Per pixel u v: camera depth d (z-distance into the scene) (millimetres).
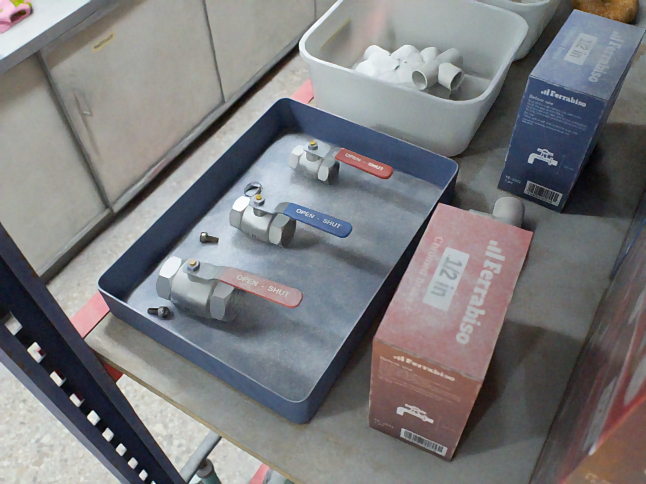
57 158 1885
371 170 590
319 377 465
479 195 637
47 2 1723
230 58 2408
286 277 576
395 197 635
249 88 2703
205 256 594
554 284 565
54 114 1807
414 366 375
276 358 524
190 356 512
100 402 645
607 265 577
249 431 486
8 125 1685
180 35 2119
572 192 636
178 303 528
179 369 522
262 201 564
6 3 1640
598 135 627
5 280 464
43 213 1926
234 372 476
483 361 360
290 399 455
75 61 1775
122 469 648
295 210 551
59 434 1758
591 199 629
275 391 459
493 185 645
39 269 2007
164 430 1758
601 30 567
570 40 558
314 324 543
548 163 583
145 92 2083
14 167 1759
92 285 2083
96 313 559
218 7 2218
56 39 1670
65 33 1688
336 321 545
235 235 610
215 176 625
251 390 486
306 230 611
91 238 2201
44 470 1695
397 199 633
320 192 643
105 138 2007
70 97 1813
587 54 545
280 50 2705
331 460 470
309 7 2771
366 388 506
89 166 2018
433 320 379
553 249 590
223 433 489
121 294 566
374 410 455
